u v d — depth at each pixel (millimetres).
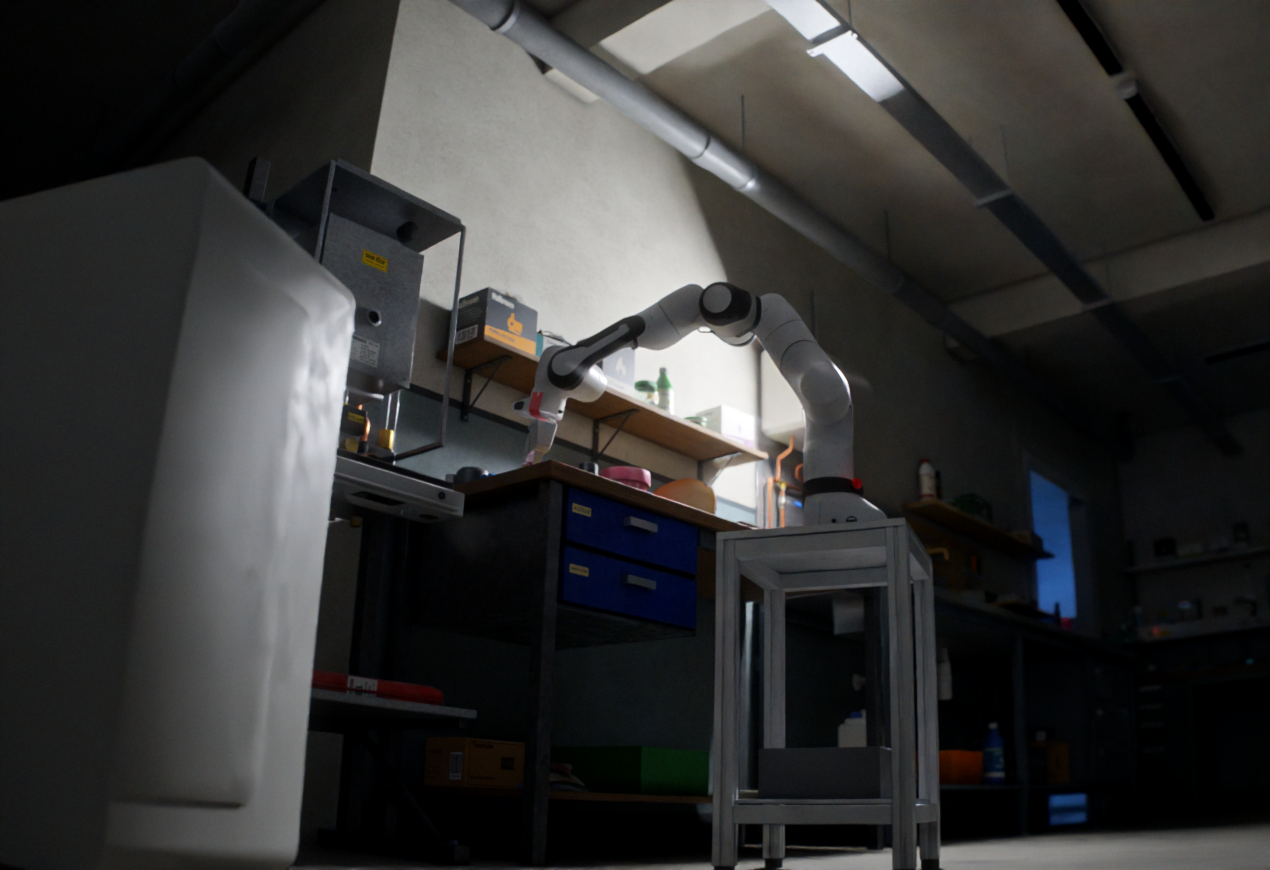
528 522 2507
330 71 3391
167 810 1102
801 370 2371
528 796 2212
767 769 2076
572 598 2407
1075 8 3467
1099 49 3659
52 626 1105
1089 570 6869
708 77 4037
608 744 3227
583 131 3743
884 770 2036
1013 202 4221
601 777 2677
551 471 2412
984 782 4138
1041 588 11157
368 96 3132
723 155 3847
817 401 2312
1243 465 7076
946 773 3862
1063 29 3658
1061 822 6017
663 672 3484
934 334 5647
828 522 2263
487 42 3455
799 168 4611
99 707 1054
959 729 4994
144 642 1094
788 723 3949
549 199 3534
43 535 1151
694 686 3587
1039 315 5389
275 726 1321
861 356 4959
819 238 4349
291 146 3425
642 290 3812
